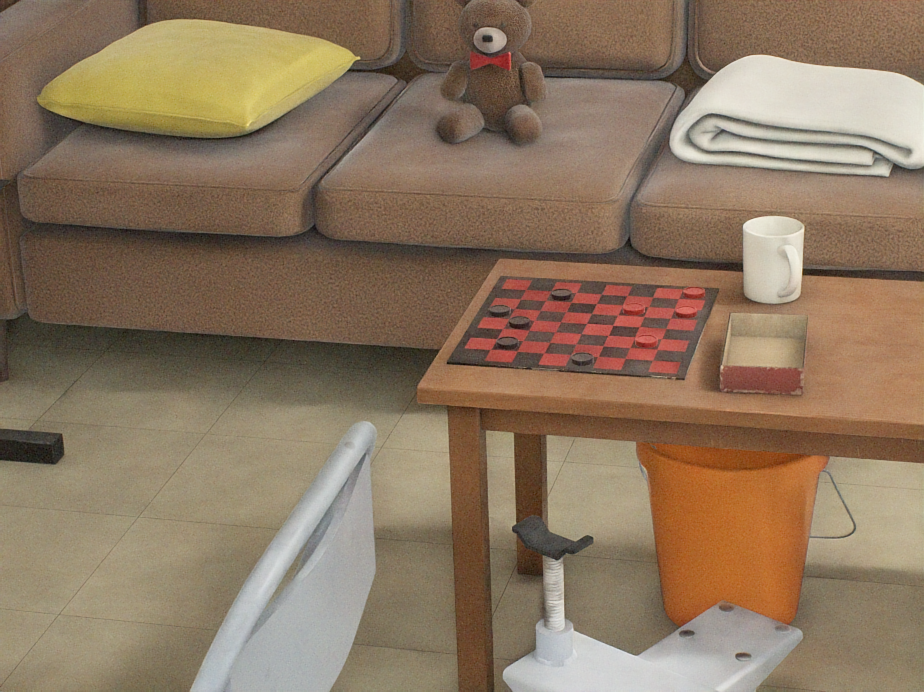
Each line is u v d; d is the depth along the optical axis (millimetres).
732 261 3473
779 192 3443
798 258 2879
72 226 3801
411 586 3222
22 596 3235
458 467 2795
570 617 3125
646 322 2888
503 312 2920
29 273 3799
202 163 3690
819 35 3867
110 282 3765
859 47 3859
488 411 2768
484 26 3626
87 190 3673
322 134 3816
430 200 3531
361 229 3578
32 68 3791
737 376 2675
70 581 3272
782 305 2933
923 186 3435
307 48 3893
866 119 3454
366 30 4075
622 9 3938
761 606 3024
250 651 1636
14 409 3843
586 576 3232
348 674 3006
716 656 2725
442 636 3089
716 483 2916
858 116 3467
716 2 3901
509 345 2819
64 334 4147
